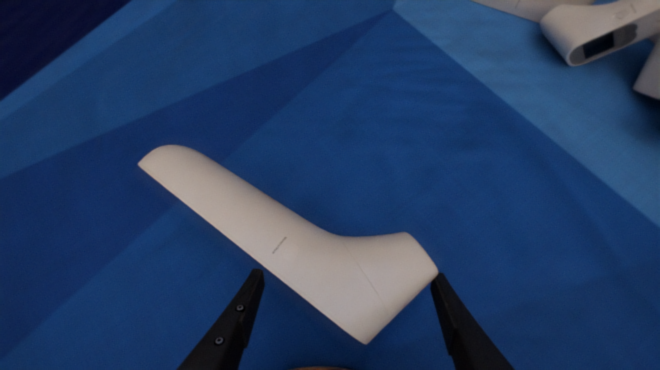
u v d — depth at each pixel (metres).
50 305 0.201
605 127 0.247
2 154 0.246
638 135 0.244
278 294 0.201
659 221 0.216
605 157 0.237
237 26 0.298
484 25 0.293
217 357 0.100
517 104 0.257
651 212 0.219
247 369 0.185
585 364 0.183
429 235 0.215
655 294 0.198
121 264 0.211
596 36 0.237
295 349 0.189
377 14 0.302
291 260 0.125
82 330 0.195
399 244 0.129
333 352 0.188
